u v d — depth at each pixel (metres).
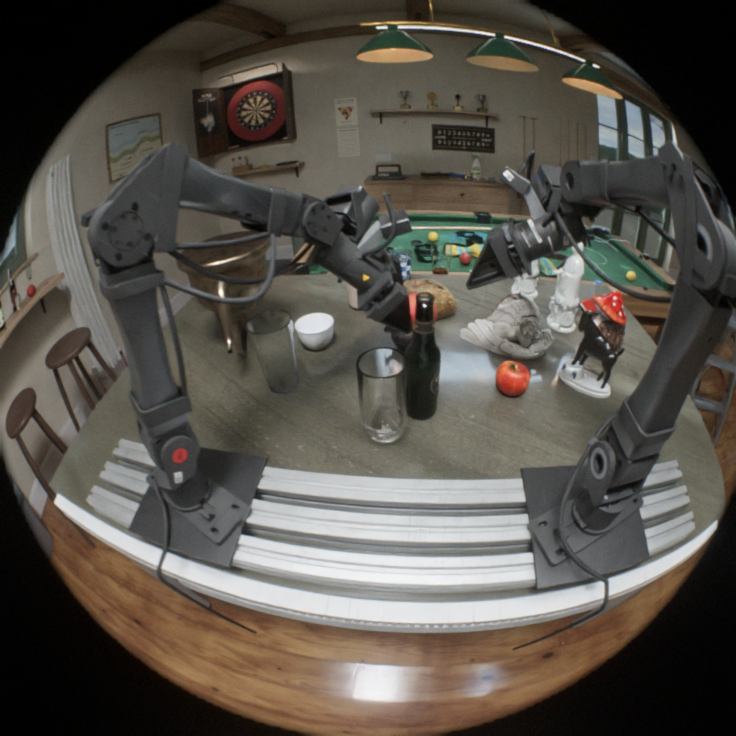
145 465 0.502
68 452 0.542
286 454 0.571
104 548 1.097
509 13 1.564
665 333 0.230
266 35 2.084
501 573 0.347
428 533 0.406
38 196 1.041
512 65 1.130
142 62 1.423
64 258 1.445
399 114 2.792
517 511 0.445
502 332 0.776
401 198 2.931
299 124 2.912
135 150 1.967
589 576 0.310
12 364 1.071
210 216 3.376
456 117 2.744
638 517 0.357
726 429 1.341
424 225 1.901
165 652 0.731
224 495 0.440
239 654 0.832
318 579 0.371
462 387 0.685
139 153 2.030
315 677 0.786
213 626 0.918
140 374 0.309
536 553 0.356
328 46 2.361
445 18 2.031
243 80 2.515
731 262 0.127
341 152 3.074
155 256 2.558
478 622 0.341
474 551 0.408
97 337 1.853
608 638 0.688
